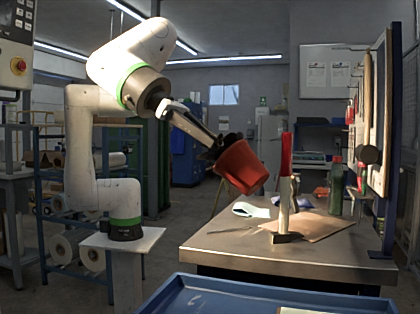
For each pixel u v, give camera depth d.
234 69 8.478
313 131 3.476
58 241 2.196
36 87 6.929
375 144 0.830
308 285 0.778
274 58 7.502
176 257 2.931
